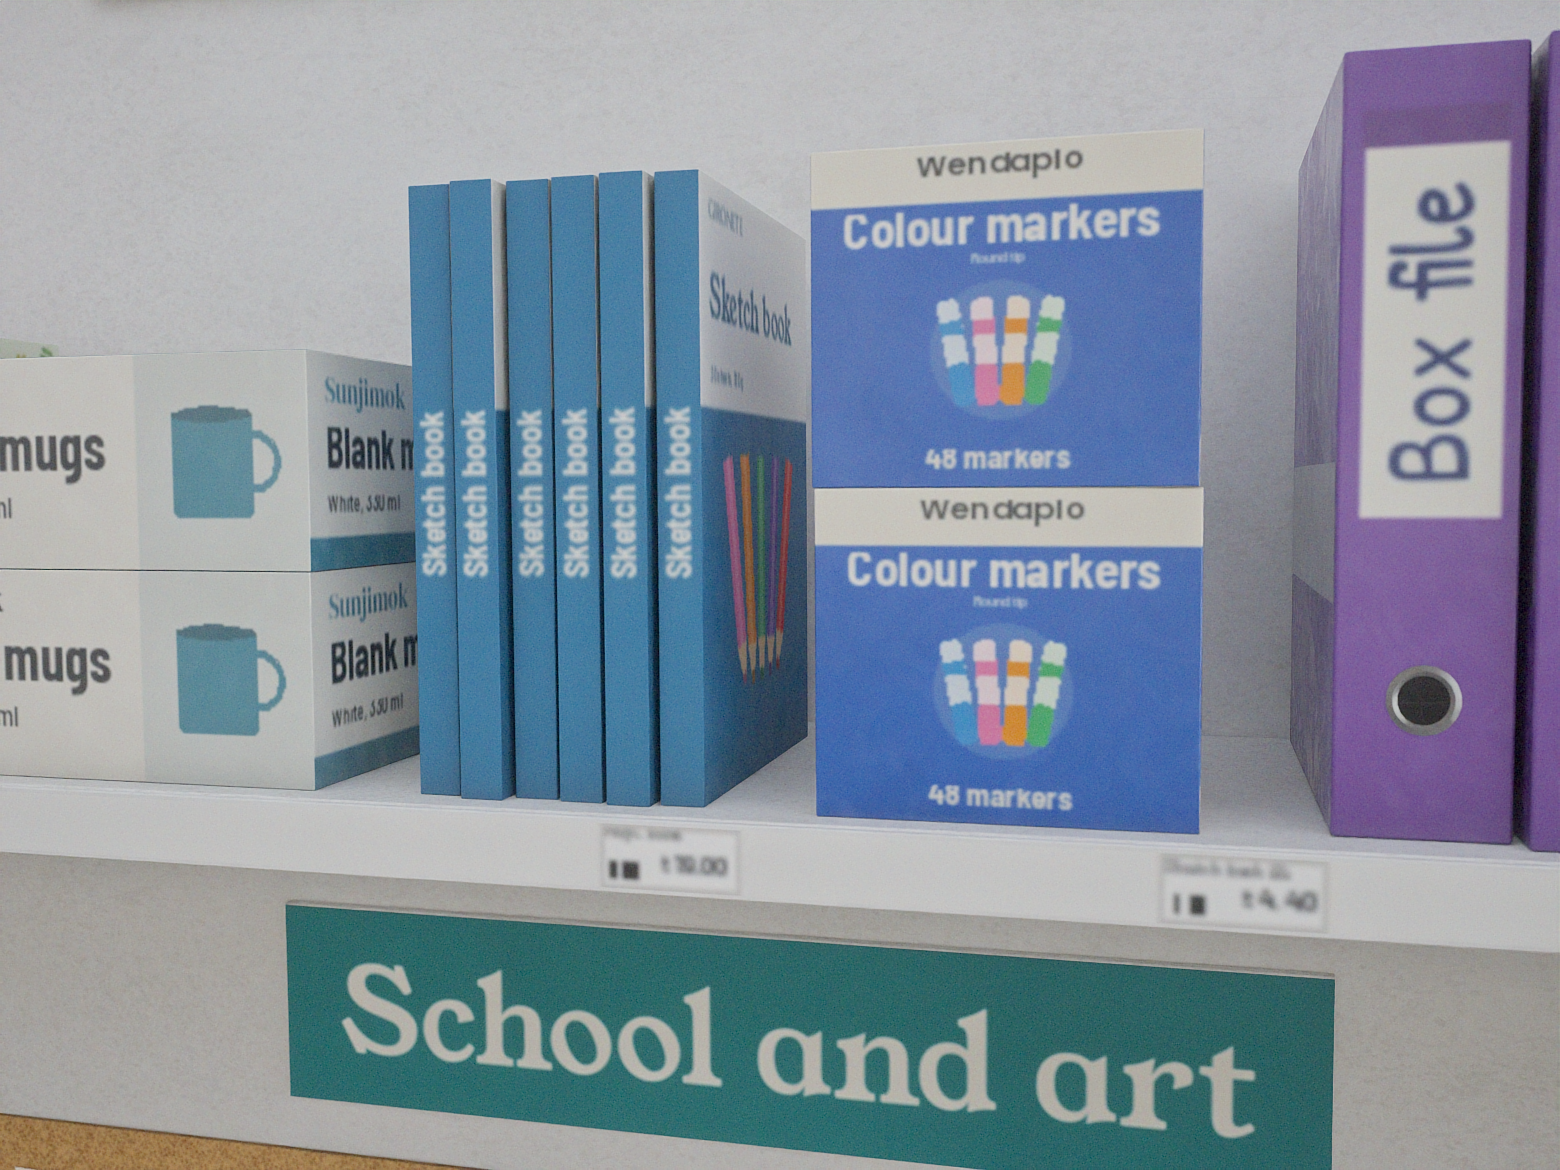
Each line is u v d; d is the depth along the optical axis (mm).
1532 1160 889
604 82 990
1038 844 656
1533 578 623
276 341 1062
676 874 698
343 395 786
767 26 961
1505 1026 889
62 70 1091
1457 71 622
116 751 793
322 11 1037
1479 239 624
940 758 684
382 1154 1081
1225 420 907
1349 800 651
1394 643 642
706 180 713
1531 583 627
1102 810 668
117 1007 1129
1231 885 636
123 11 1076
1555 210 608
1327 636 675
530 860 715
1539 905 607
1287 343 895
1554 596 617
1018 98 925
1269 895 632
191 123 1068
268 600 765
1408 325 633
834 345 685
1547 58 609
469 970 1043
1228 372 905
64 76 1091
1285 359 896
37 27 1094
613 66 988
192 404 769
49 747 803
